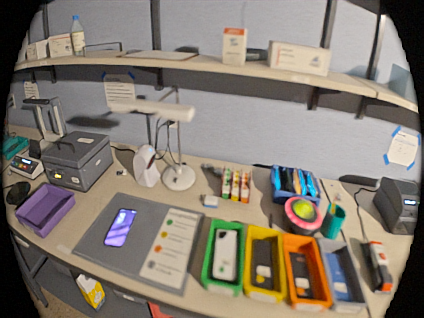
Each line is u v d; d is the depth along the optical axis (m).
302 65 0.658
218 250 0.629
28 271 1.036
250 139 1.047
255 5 0.794
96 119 1.199
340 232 0.763
